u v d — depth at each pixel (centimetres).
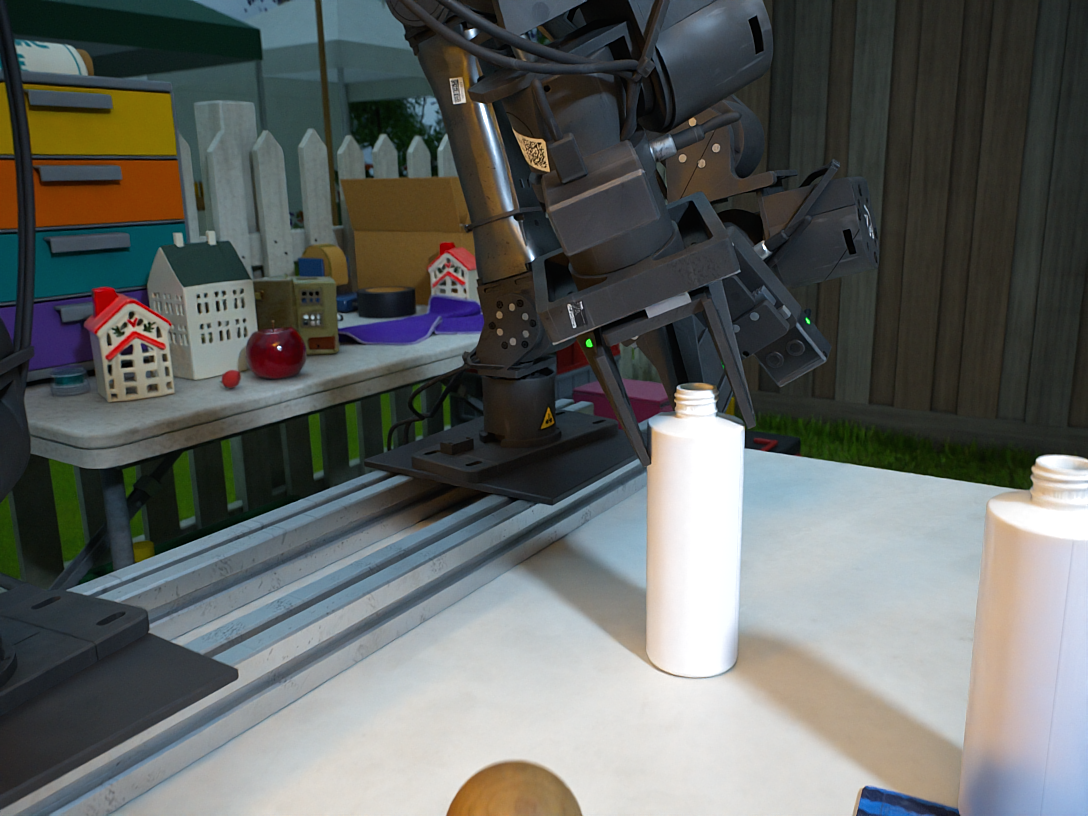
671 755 44.9
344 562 68.0
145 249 133.5
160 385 116.5
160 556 59.6
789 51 328.2
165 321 115.6
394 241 195.1
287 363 123.5
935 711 48.1
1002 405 313.6
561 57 39.3
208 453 192.4
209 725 45.5
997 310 307.1
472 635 56.9
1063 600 34.1
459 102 71.8
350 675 52.6
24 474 161.6
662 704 49.1
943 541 69.6
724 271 44.9
